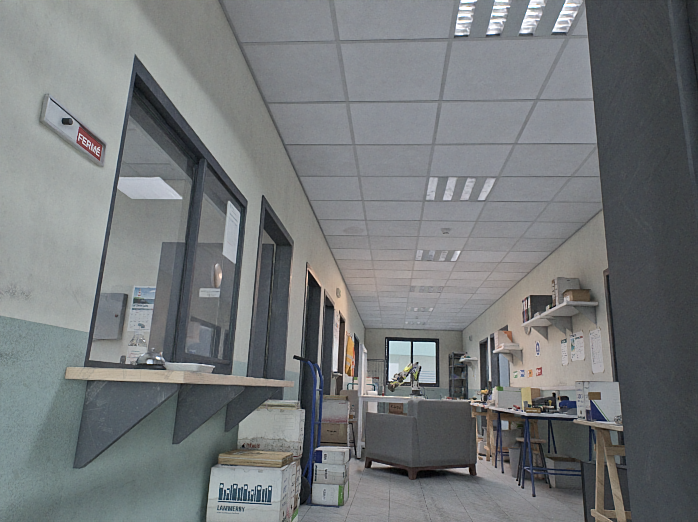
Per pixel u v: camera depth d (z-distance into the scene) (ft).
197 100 7.440
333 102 11.027
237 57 9.253
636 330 1.690
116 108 5.308
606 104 1.964
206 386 6.921
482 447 25.496
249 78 10.018
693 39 1.475
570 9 8.203
